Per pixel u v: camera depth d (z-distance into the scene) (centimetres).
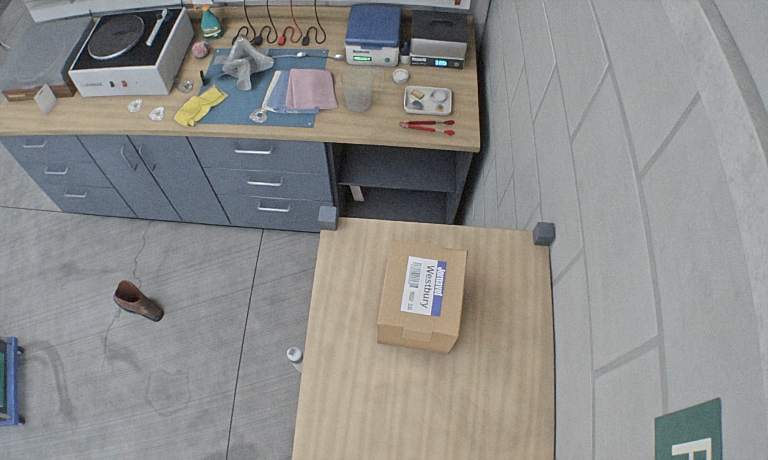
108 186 226.2
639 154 65.0
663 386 52.5
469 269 102.4
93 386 221.2
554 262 101.7
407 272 88.1
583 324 82.0
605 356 70.9
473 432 87.5
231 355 231.8
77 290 244.8
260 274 251.1
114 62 177.3
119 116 184.9
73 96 190.7
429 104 185.6
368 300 99.4
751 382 35.8
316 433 87.4
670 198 55.7
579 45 90.4
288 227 249.6
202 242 258.9
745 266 39.5
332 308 98.6
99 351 229.9
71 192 234.7
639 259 63.3
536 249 104.5
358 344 95.3
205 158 199.6
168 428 214.2
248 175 208.9
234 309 242.5
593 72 83.2
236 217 244.5
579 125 91.0
